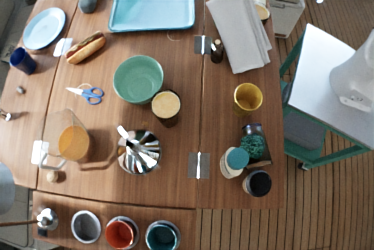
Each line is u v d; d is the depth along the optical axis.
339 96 0.779
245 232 1.331
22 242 0.867
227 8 0.660
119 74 0.712
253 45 0.689
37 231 0.610
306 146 1.200
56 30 0.810
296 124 1.161
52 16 0.830
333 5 1.775
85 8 0.793
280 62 1.604
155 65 0.716
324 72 0.813
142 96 0.740
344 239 1.296
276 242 1.311
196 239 1.323
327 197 1.373
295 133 1.149
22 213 0.902
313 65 0.819
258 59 0.705
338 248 1.283
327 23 1.714
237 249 1.305
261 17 0.699
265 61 0.728
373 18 1.770
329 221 1.333
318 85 0.799
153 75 0.749
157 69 0.723
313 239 1.307
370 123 0.765
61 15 0.820
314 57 0.828
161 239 0.667
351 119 0.768
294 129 1.154
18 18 1.180
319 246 1.293
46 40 0.799
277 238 1.317
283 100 1.206
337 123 0.764
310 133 1.149
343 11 1.764
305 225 1.333
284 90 1.271
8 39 1.142
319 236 1.311
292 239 1.313
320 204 1.363
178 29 0.790
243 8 0.646
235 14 0.662
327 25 1.708
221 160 0.663
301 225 1.334
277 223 1.341
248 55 0.710
